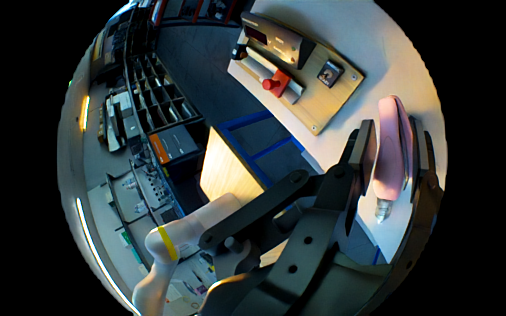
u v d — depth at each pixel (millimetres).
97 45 1428
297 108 237
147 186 1939
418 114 109
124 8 1127
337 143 221
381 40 107
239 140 1887
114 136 1985
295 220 75
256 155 958
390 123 58
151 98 2268
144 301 184
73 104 1072
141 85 2390
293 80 211
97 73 2331
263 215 63
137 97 2141
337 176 56
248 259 59
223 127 485
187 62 2133
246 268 60
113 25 1403
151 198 1875
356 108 181
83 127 1789
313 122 226
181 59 2244
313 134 234
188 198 2059
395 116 55
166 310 1033
